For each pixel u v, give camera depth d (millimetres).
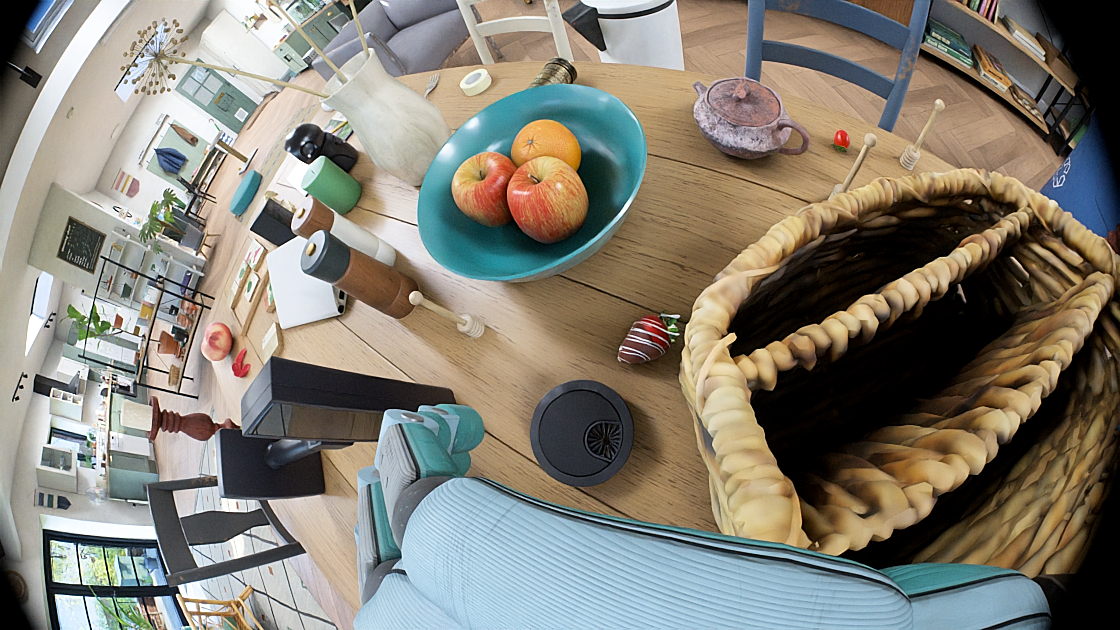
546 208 291
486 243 387
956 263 105
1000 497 61
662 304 323
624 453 277
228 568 457
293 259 488
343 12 2594
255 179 2884
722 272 186
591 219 356
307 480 384
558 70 416
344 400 236
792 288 262
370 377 275
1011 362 74
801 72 1084
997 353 96
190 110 4001
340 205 544
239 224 2886
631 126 302
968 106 652
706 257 319
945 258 111
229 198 3542
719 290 179
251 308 623
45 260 1090
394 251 473
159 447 2852
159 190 4107
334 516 394
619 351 307
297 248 479
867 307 126
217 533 540
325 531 393
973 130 640
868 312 124
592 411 297
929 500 61
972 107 638
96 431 2418
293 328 539
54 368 2042
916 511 63
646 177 367
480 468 341
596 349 334
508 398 352
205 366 2366
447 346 397
